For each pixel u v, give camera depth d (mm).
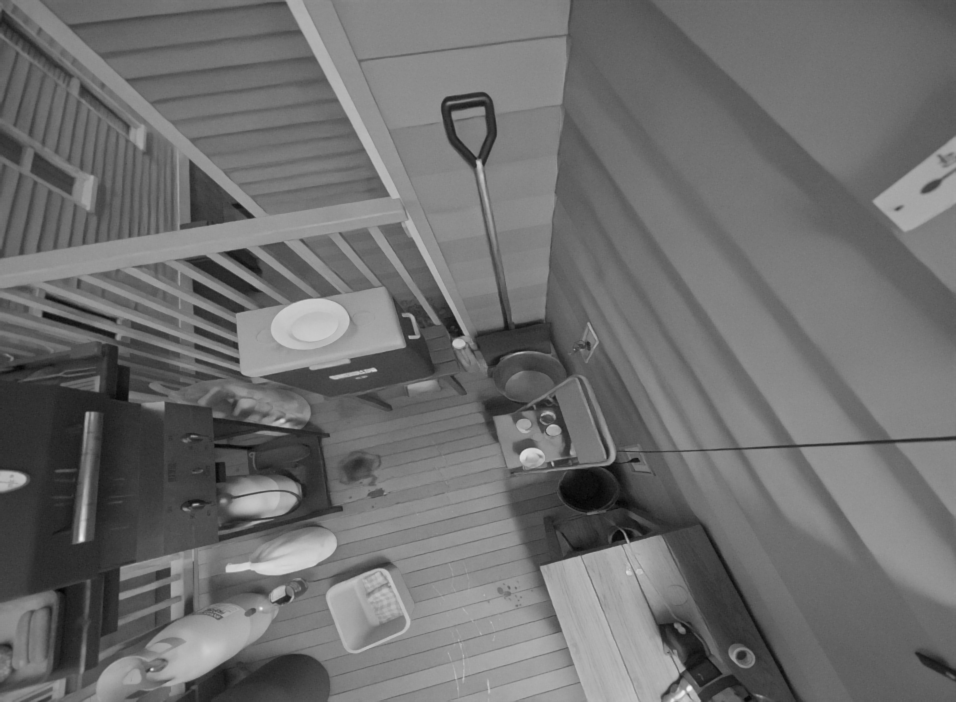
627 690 665
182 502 787
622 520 1274
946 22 201
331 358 910
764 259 373
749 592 708
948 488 286
